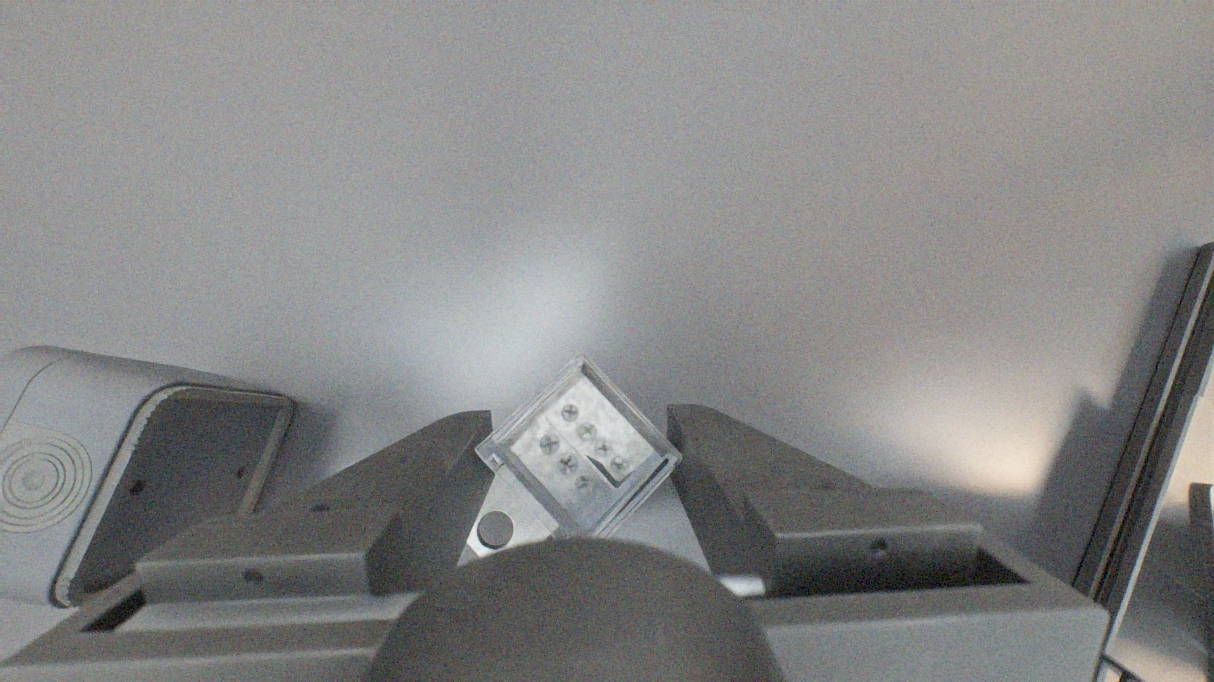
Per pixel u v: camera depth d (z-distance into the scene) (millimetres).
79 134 185
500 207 197
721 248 203
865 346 201
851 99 227
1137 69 251
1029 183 228
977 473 194
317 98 198
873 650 55
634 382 187
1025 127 235
